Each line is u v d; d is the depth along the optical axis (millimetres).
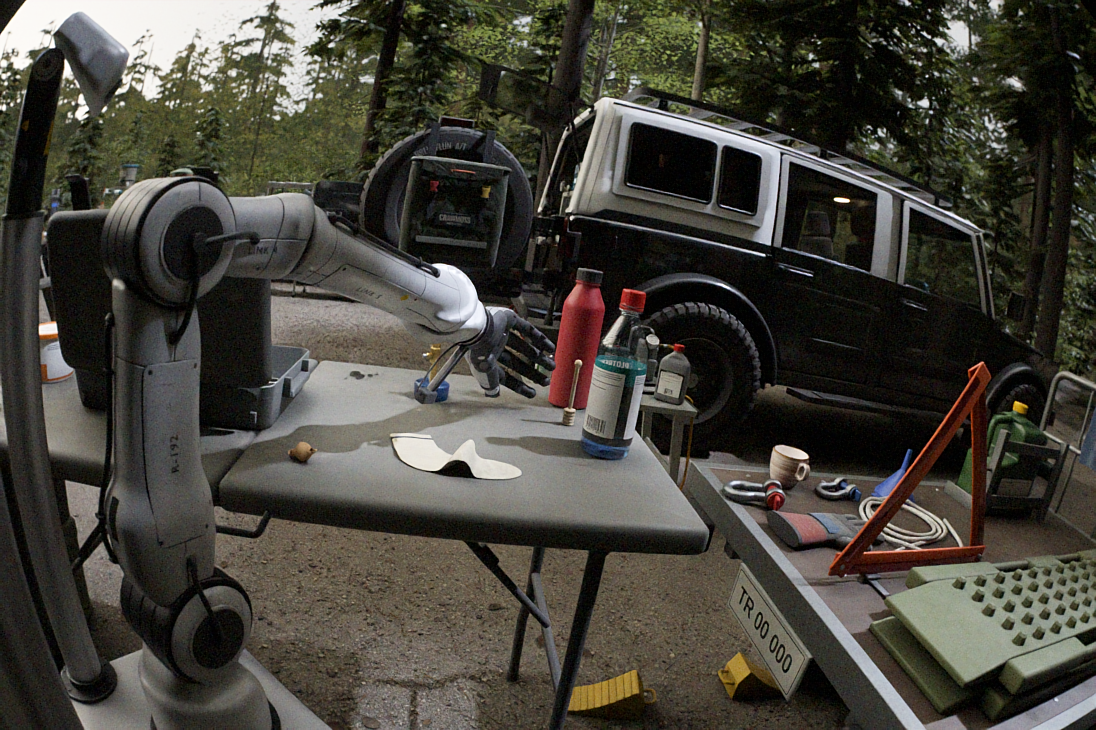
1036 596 722
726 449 3520
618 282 3077
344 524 672
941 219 3279
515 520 700
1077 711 539
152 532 418
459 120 2689
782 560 958
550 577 1959
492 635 1621
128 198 363
